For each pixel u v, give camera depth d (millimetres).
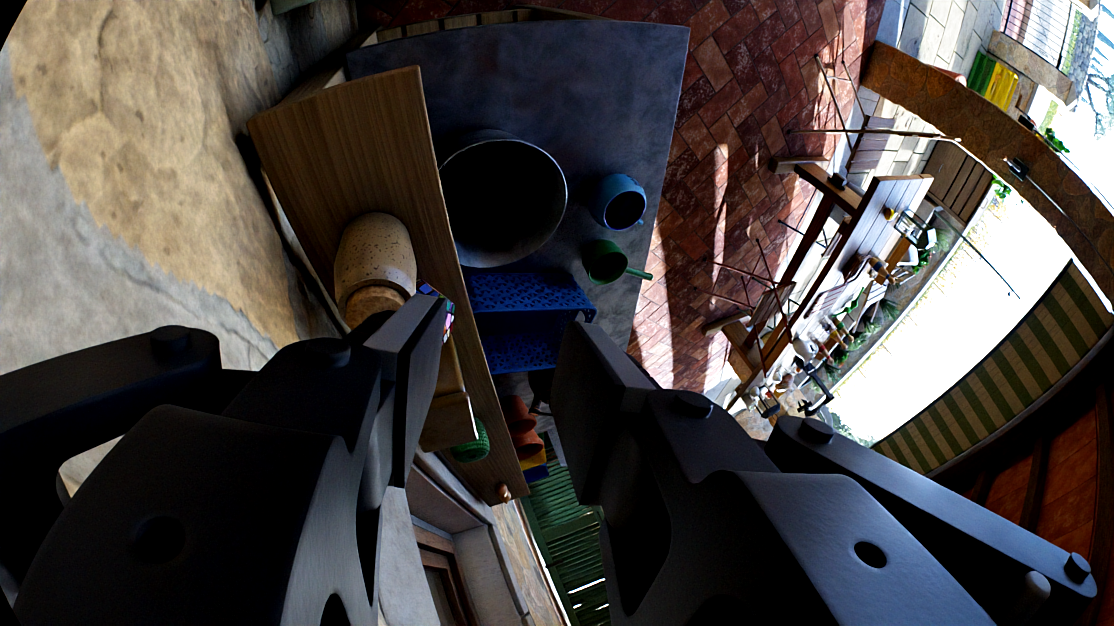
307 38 374
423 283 377
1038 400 1128
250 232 232
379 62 372
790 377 2984
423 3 869
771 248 2790
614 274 807
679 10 1169
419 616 310
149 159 104
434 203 343
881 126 1443
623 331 1094
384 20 858
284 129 224
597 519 3062
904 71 1413
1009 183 1053
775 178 2169
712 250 2491
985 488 1360
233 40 178
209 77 154
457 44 398
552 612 2109
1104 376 587
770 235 2643
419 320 57
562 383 79
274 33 262
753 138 1843
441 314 71
